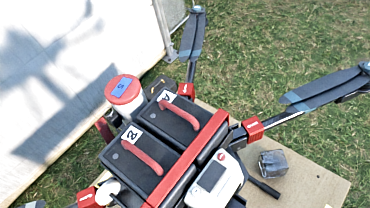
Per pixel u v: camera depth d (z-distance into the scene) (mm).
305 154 1459
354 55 1819
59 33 1290
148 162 401
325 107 1613
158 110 494
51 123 1500
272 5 2289
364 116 1538
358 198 1284
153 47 1926
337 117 1561
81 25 1366
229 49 2033
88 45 1458
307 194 878
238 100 1747
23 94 1285
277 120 583
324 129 1529
